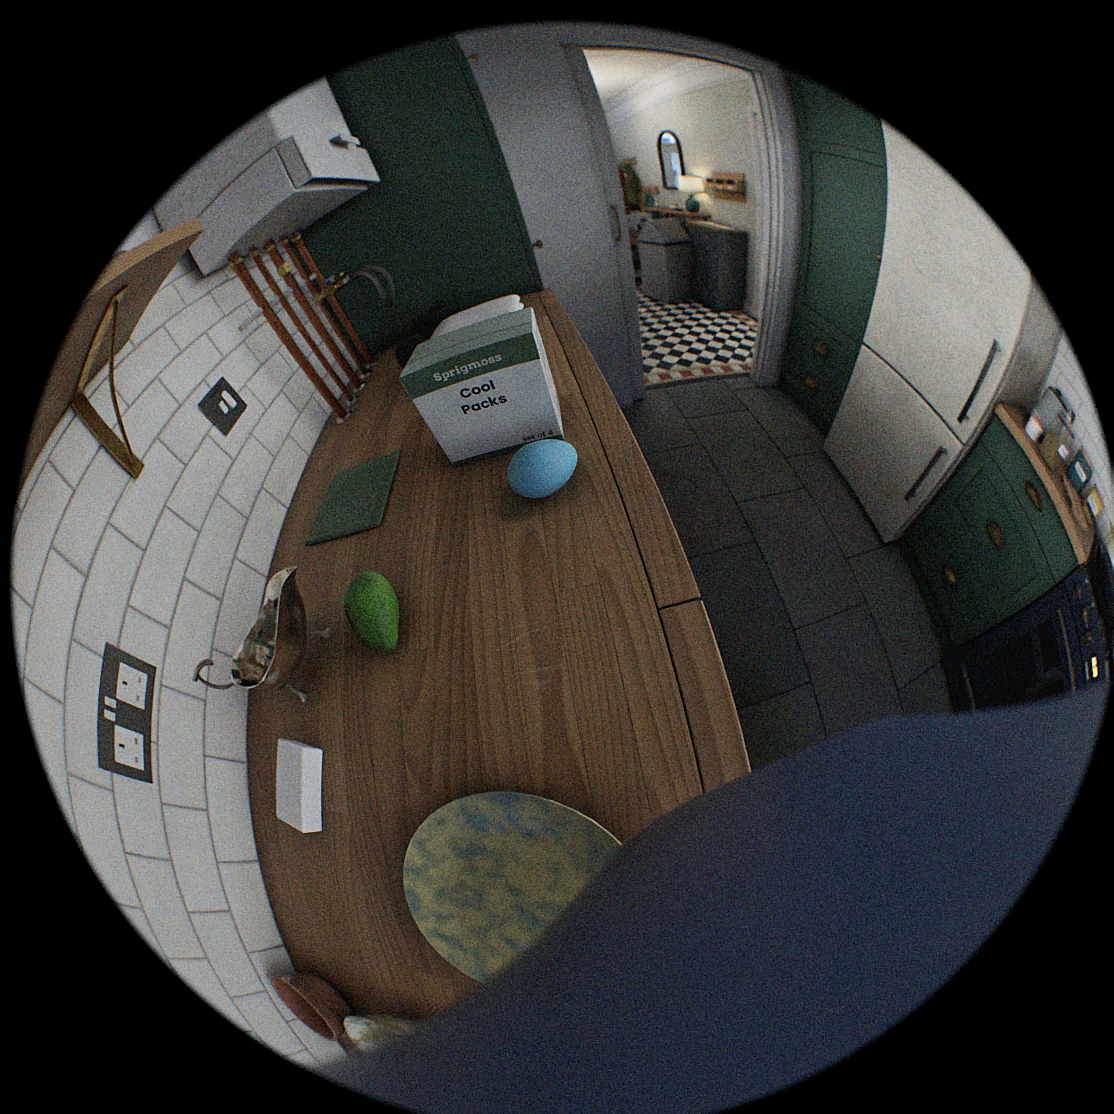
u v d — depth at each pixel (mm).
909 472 811
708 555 1272
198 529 292
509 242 588
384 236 476
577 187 688
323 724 298
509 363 300
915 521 926
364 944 169
